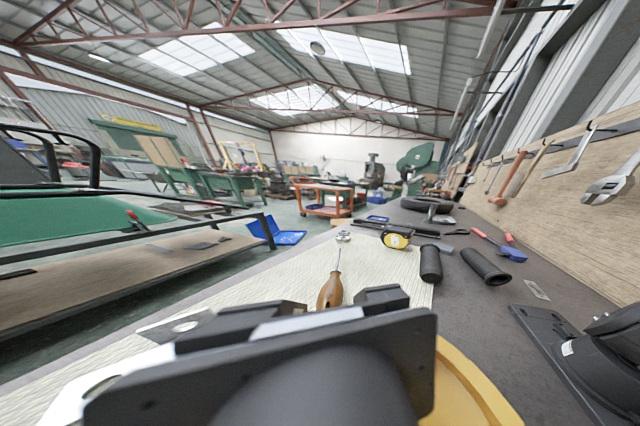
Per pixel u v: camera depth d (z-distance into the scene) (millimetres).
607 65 527
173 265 948
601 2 677
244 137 9679
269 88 6430
